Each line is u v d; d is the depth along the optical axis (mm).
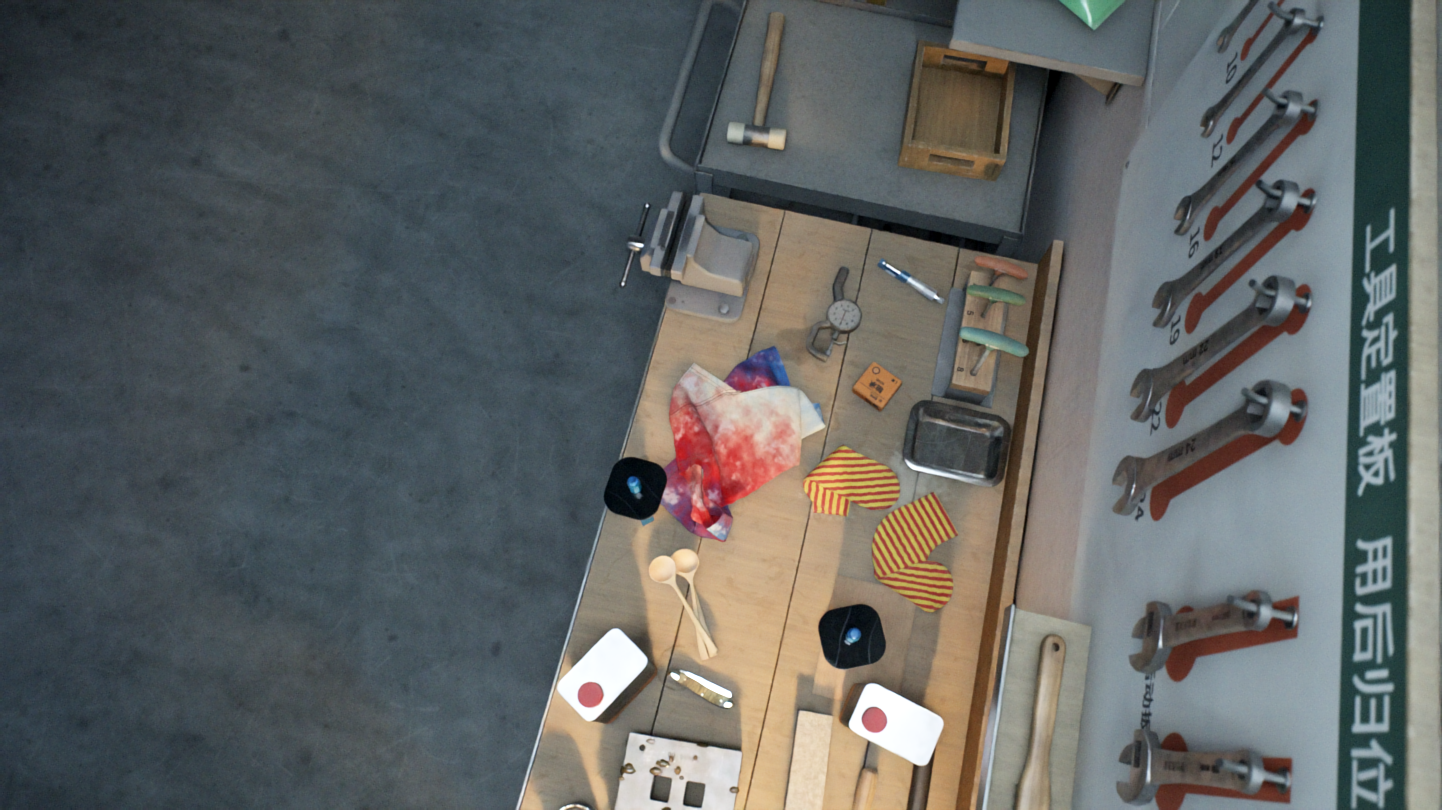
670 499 1561
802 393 1621
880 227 2312
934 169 1814
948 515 1562
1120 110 1486
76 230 2646
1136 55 1382
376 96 2804
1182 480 878
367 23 2890
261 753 2210
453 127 2773
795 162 1824
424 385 2511
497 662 2284
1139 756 763
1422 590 534
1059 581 1250
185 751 2209
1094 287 1404
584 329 2570
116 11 2891
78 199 2678
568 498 2418
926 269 1709
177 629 2298
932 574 1528
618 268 2632
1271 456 724
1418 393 573
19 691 2247
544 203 2695
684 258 1570
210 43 2857
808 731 1426
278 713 2239
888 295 1691
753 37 1919
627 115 2796
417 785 2193
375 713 2242
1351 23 752
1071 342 1463
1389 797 512
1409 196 621
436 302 2590
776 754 1438
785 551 1539
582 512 2406
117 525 2378
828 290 1693
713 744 1441
